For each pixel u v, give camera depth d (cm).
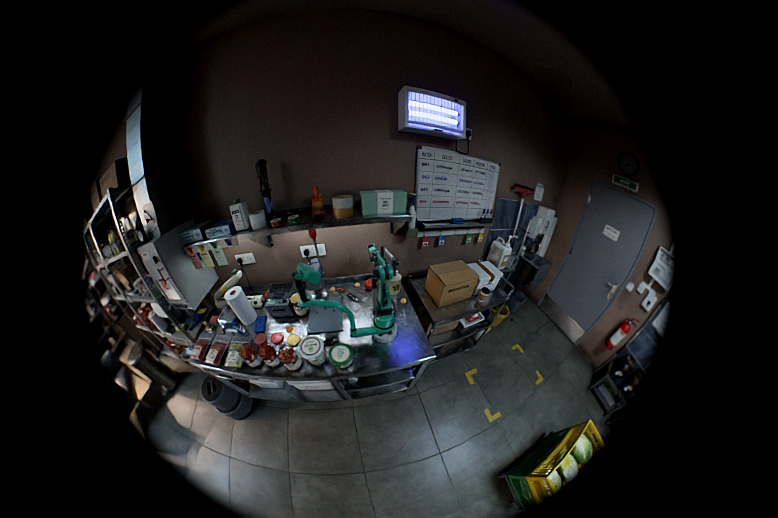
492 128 80.3
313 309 93.8
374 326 75.1
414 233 99.6
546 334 134.2
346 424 87.5
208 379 65.2
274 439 63.1
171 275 48.4
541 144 88.7
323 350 61.4
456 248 129.2
